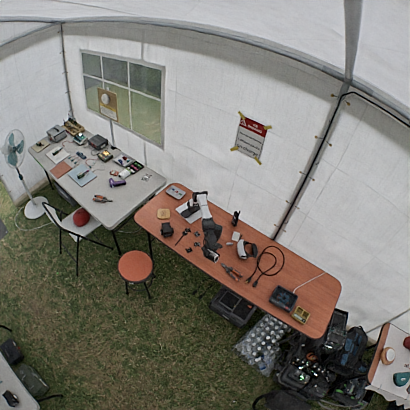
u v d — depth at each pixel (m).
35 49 1.938
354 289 1.874
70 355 1.836
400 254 1.399
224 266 1.888
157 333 2.154
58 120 2.847
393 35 0.366
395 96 0.914
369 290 1.767
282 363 1.975
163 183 2.397
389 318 1.769
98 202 2.158
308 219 1.786
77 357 1.841
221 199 2.246
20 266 2.308
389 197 1.266
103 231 2.820
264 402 1.765
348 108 1.145
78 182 2.276
